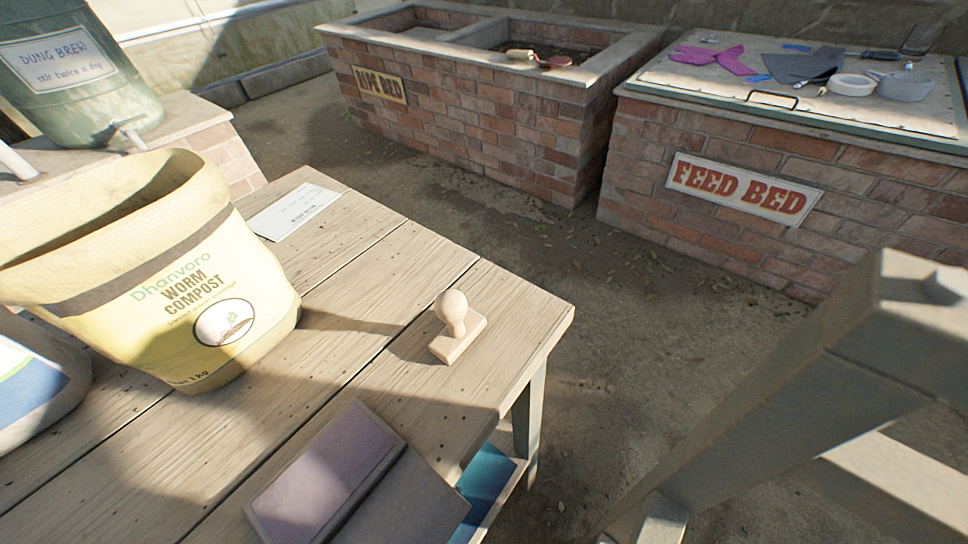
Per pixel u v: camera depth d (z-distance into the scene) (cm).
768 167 112.7
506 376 34.6
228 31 272.3
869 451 17.3
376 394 34.1
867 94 104.1
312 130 256.3
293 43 309.5
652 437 103.7
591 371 118.7
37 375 31.1
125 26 230.4
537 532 89.9
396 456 29.4
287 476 28.4
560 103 144.3
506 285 42.5
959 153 85.2
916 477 16.5
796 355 15.6
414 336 38.3
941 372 11.4
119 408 34.5
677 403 110.0
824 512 89.6
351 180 207.5
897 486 16.3
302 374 35.9
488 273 44.0
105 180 29.1
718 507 91.4
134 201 30.9
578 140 150.0
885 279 12.2
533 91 148.5
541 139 160.9
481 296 41.6
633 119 130.3
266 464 30.3
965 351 10.7
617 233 164.5
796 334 16.8
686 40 147.6
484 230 170.9
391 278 44.3
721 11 164.7
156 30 238.7
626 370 118.3
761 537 86.9
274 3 283.4
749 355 119.7
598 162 179.2
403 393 34.0
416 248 47.9
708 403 109.4
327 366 36.4
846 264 116.1
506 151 179.0
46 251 27.6
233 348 33.7
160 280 26.6
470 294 41.9
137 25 234.3
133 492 29.4
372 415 31.5
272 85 307.8
